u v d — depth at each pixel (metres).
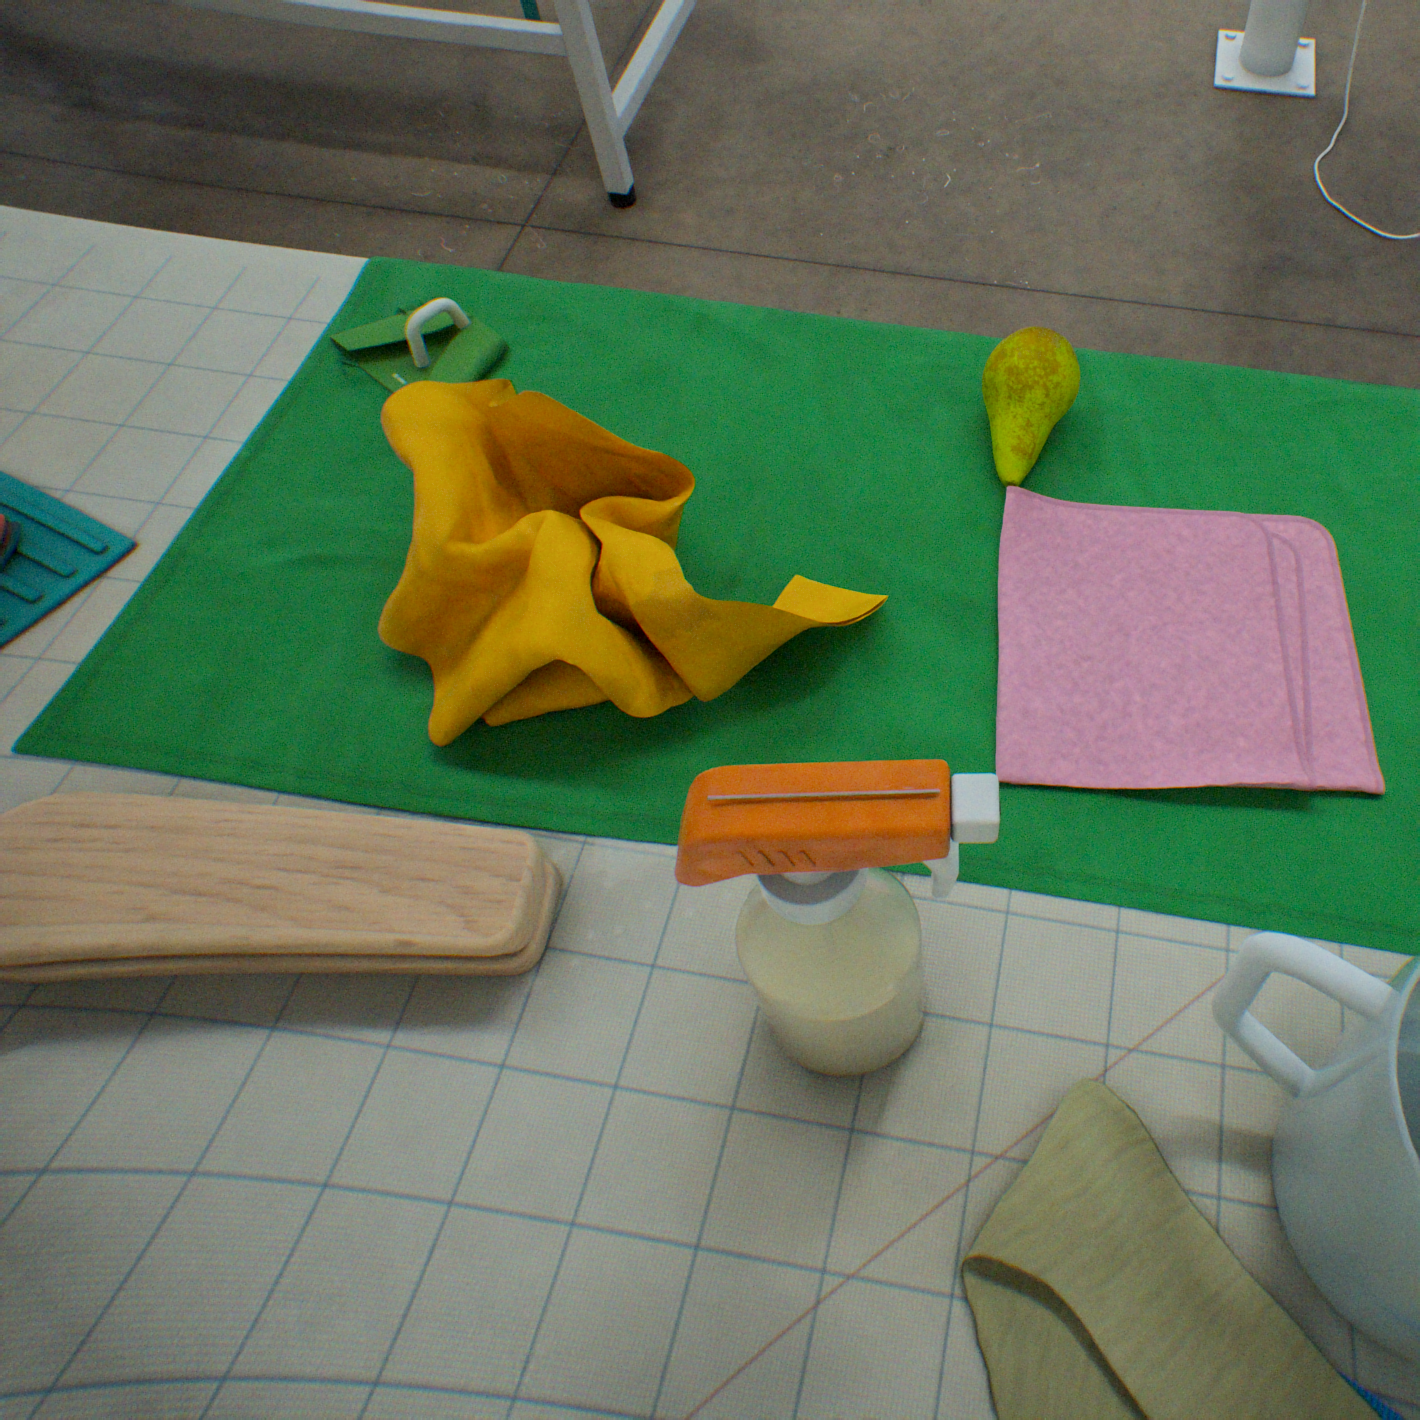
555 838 0.581
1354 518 0.701
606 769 0.600
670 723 0.616
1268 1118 0.514
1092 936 0.557
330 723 0.613
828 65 2.487
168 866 0.526
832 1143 0.505
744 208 2.220
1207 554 0.678
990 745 0.612
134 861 0.527
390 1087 0.515
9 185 2.206
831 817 0.342
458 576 0.594
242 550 0.675
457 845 0.533
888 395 0.751
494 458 0.654
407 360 0.758
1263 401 0.753
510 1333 0.467
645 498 0.672
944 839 0.343
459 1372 0.462
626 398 0.746
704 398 0.747
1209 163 2.319
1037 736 0.609
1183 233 2.200
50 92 2.365
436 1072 0.519
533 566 0.583
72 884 0.522
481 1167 0.498
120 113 2.341
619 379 0.755
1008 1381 0.457
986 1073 0.522
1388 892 0.571
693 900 0.564
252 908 0.515
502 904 0.518
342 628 0.646
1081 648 0.641
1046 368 0.691
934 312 2.071
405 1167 0.498
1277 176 2.299
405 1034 0.528
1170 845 0.583
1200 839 0.585
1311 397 0.754
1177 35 2.570
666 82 2.443
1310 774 0.592
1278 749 0.608
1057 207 2.237
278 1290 0.477
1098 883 0.571
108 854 0.529
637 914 0.560
